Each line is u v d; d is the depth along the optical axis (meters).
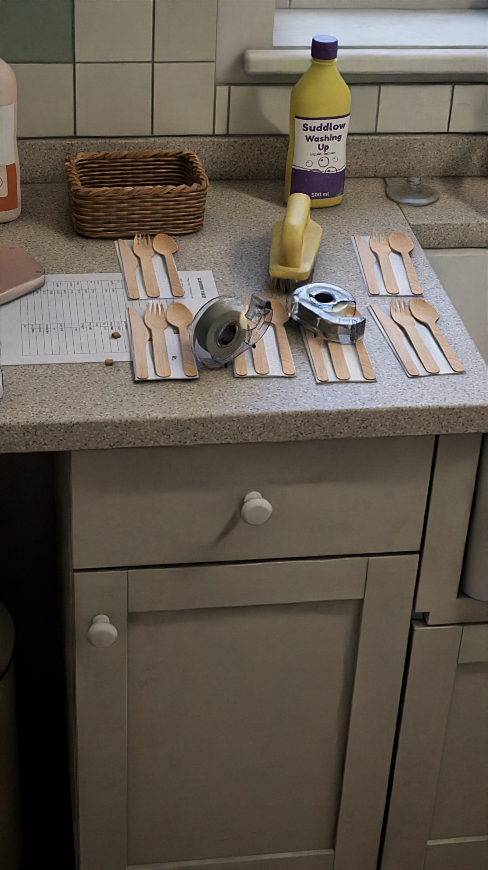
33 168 1.992
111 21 1.909
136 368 1.597
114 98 1.965
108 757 1.816
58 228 1.893
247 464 1.610
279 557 1.686
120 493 1.606
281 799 1.913
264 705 1.818
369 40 2.002
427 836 1.981
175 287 1.762
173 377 1.587
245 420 1.548
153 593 1.688
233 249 1.865
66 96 1.954
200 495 1.623
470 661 1.818
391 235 1.902
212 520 1.644
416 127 2.051
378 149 2.051
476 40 2.024
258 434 1.560
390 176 2.076
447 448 1.637
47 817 2.255
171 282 1.771
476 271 1.989
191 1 1.910
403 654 1.795
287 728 1.845
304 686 1.811
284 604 1.735
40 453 2.259
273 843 1.956
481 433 1.633
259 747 1.856
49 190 1.990
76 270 1.798
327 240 1.900
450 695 1.845
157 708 1.795
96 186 1.951
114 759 1.819
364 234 1.920
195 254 1.849
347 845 1.967
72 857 2.193
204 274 1.803
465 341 1.695
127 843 1.915
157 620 1.720
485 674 1.845
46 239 1.865
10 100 1.815
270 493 1.635
